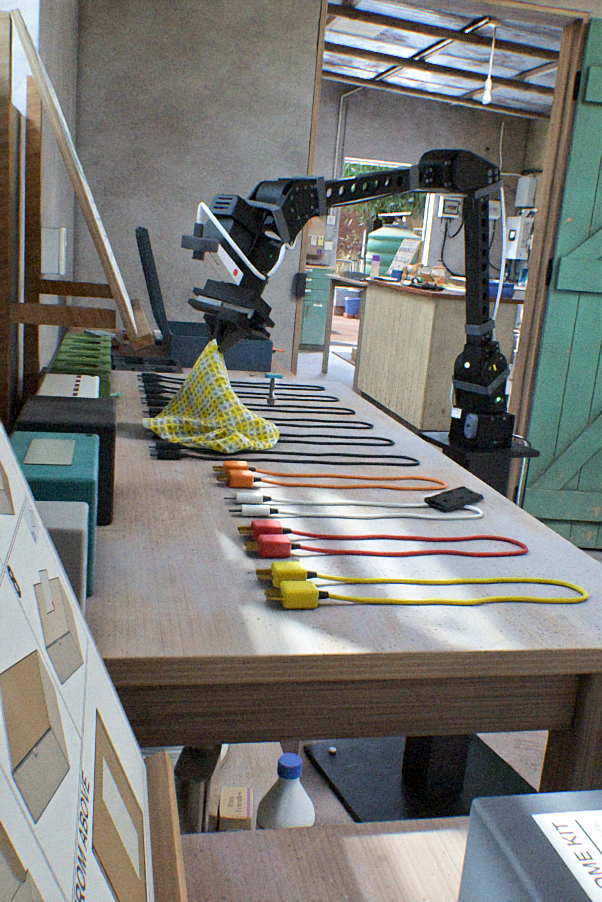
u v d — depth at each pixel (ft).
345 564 2.580
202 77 9.735
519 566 2.692
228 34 9.680
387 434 4.423
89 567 2.176
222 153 9.982
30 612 1.229
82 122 9.594
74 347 4.882
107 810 1.266
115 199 9.861
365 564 2.594
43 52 5.089
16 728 0.982
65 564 1.881
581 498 11.683
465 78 25.098
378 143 30.821
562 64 10.894
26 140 3.880
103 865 1.140
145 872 1.368
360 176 4.415
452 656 2.084
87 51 9.428
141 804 1.524
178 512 2.920
